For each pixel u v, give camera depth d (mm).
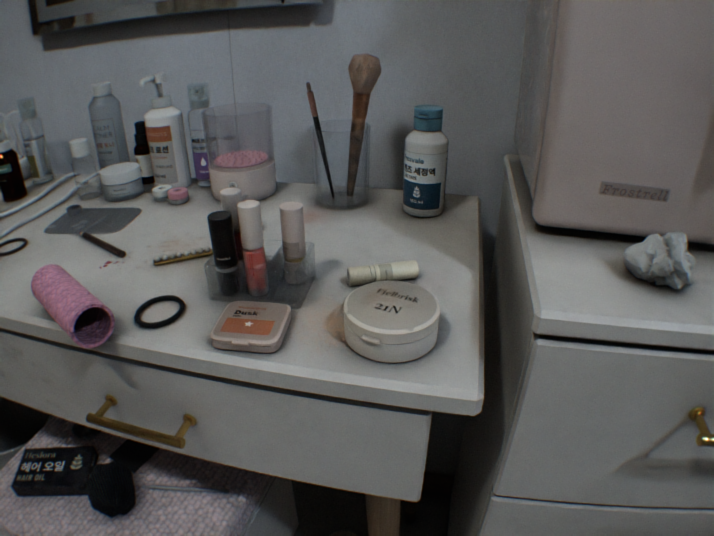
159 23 679
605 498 377
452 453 994
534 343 318
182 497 556
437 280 457
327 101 691
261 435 400
